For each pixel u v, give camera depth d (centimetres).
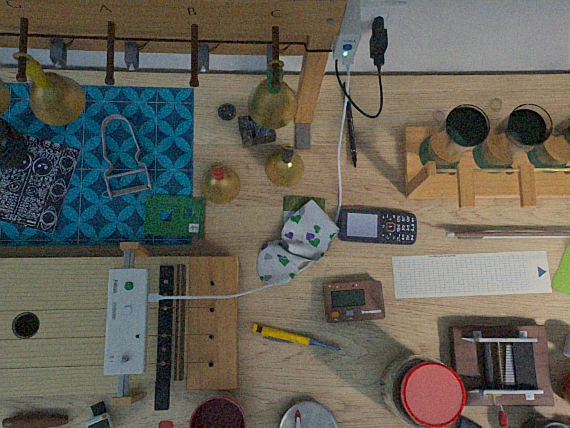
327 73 110.7
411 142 104.8
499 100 108.7
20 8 66.5
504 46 102.8
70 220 100.2
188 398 95.7
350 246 102.1
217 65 107.0
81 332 91.4
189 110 105.2
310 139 105.2
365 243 102.4
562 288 102.7
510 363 97.6
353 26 72.8
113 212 100.8
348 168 104.9
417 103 108.0
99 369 90.5
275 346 98.1
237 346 95.3
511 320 101.2
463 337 98.0
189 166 103.2
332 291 98.5
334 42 76.3
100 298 92.5
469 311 101.1
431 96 108.4
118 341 81.4
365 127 106.6
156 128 104.2
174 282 93.6
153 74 106.2
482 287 102.0
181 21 68.8
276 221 102.2
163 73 106.4
